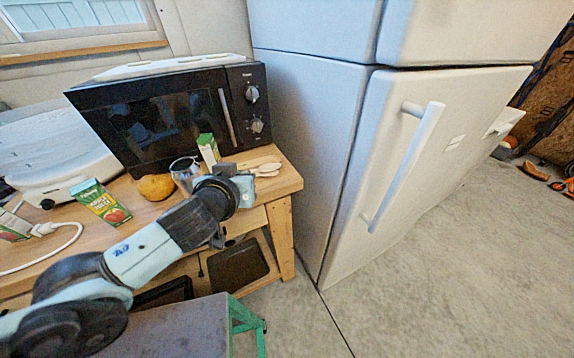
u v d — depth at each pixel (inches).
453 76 11.29
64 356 3.67
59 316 3.11
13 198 17.34
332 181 18.78
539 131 63.99
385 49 8.74
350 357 31.90
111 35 22.58
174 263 37.91
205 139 17.01
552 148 79.37
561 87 70.85
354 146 14.47
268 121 22.15
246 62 17.87
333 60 12.64
